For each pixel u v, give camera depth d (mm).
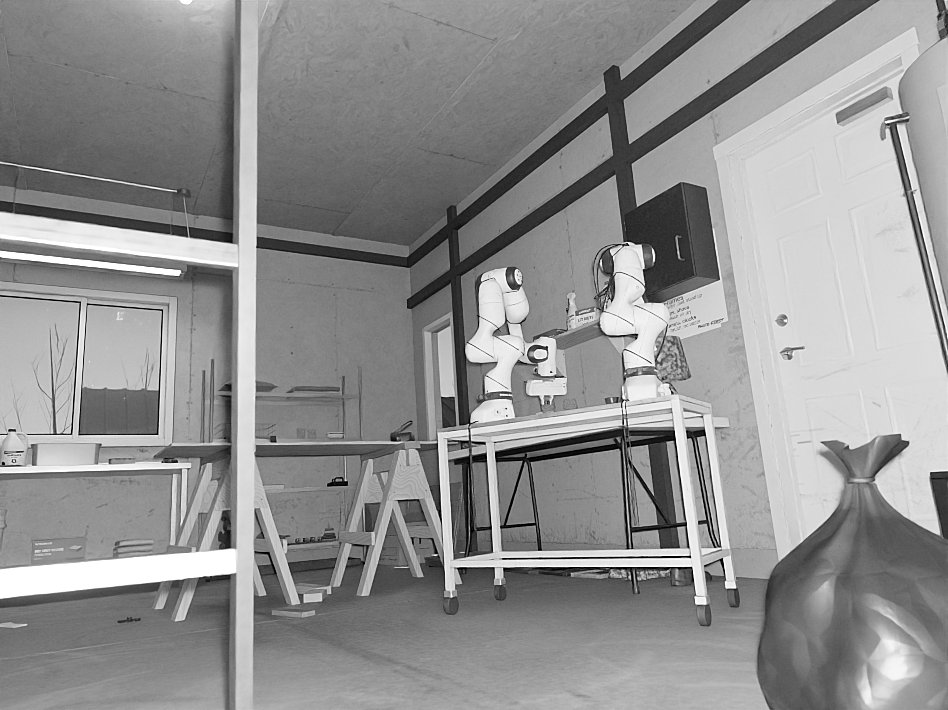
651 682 1493
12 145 4454
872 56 2711
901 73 2724
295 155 4829
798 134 3111
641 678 1531
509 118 4539
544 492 4486
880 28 2703
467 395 5443
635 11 3608
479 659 1821
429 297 6174
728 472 3221
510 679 1596
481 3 3478
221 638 2406
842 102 2902
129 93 4016
